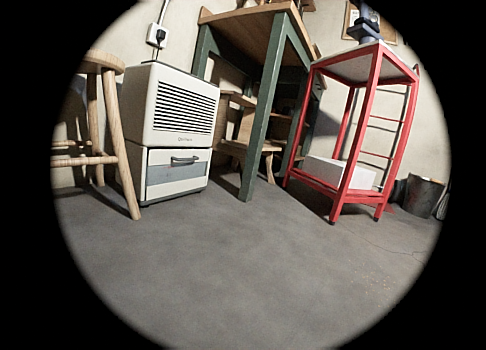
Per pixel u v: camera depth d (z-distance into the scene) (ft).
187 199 2.334
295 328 0.925
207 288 1.106
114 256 1.148
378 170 4.695
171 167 2.024
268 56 2.225
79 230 1.259
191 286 1.093
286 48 3.100
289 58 3.511
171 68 1.678
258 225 2.054
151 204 2.001
